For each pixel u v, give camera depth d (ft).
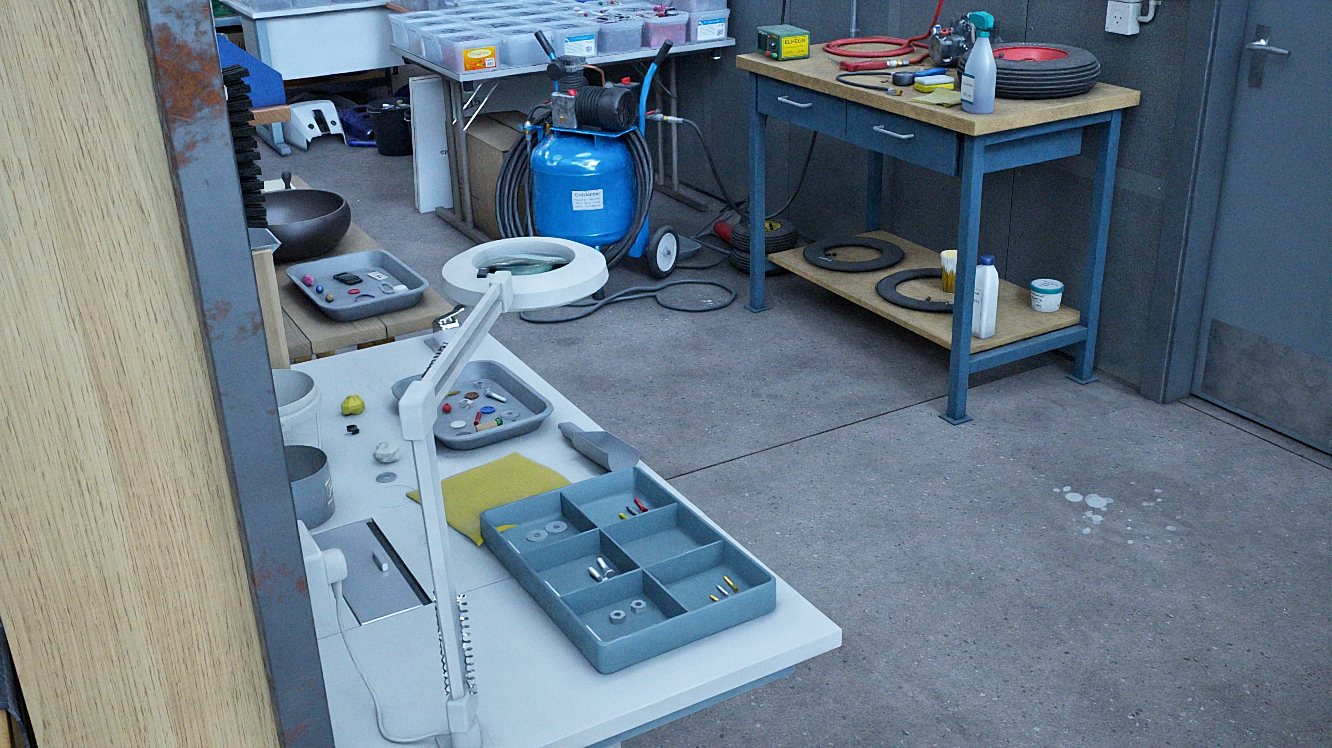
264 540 3.699
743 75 17.489
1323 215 10.816
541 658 5.013
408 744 4.579
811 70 12.948
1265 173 11.208
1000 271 13.920
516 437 6.745
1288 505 10.571
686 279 15.719
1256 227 11.409
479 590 5.455
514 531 5.853
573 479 6.314
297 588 3.805
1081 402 12.426
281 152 21.868
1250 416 11.919
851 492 10.973
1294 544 10.036
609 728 4.686
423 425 3.827
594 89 14.734
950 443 11.734
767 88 13.590
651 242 15.566
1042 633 9.085
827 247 14.654
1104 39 11.980
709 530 5.596
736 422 12.249
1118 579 9.668
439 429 6.828
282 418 6.173
